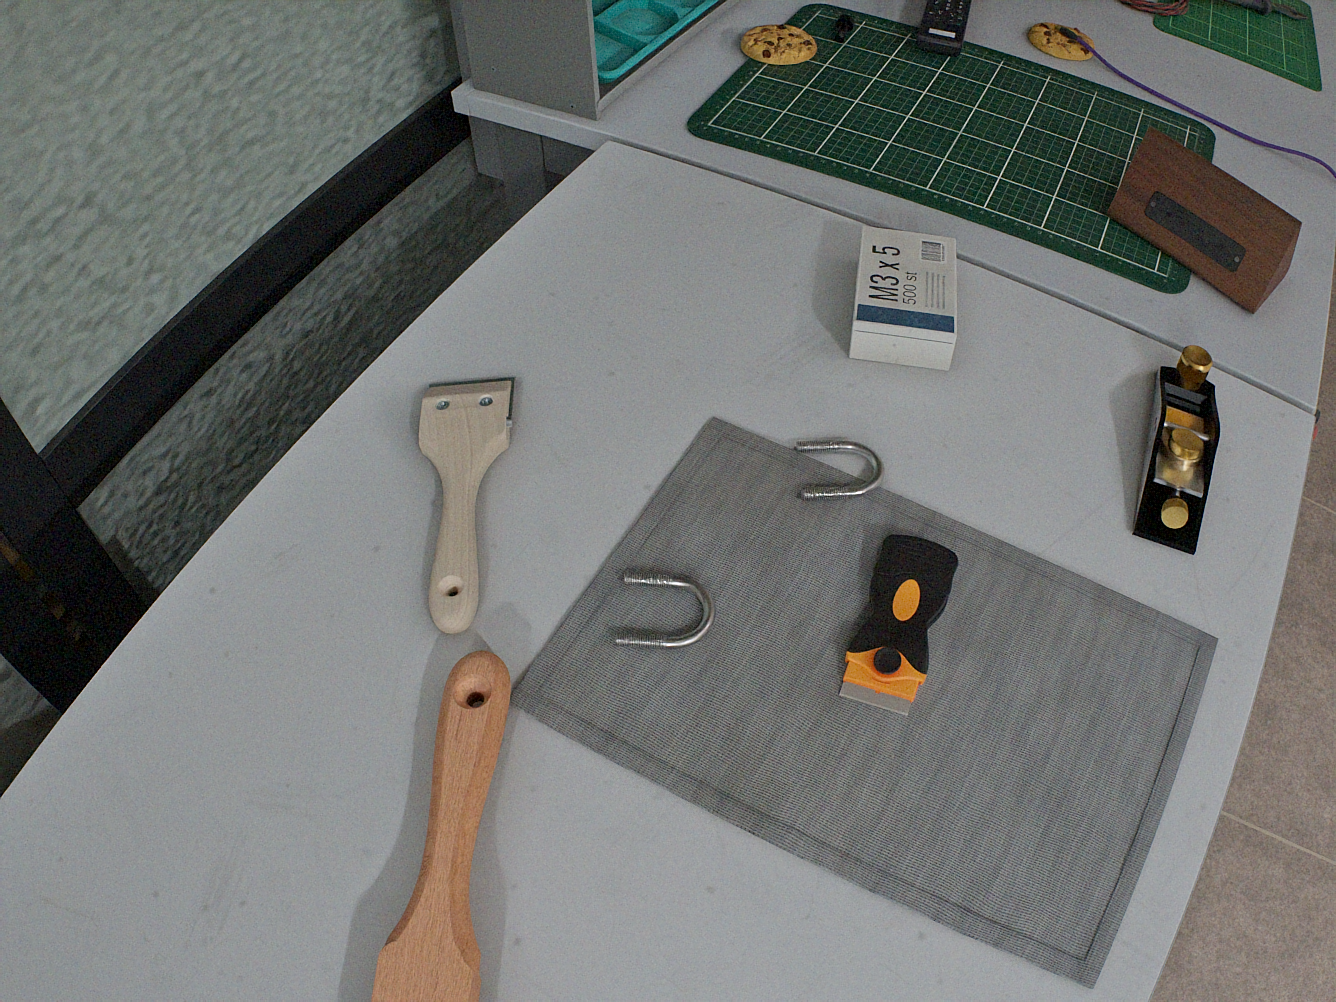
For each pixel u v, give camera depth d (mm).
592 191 844
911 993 480
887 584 605
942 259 736
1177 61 999
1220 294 770
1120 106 928
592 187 848
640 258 793
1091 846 517
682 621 606
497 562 636
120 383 803
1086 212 823
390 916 508
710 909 511
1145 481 642
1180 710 560
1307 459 671
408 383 724
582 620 608
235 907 507
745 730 566
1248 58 1016
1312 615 1408
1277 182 870
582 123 906
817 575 622
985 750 553
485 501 662
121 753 559
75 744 561
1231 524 639
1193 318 753
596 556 637
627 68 907
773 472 667
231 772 554
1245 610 601
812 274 779
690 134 891
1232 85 977
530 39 868
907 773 548
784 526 643
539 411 705
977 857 518
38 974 472
